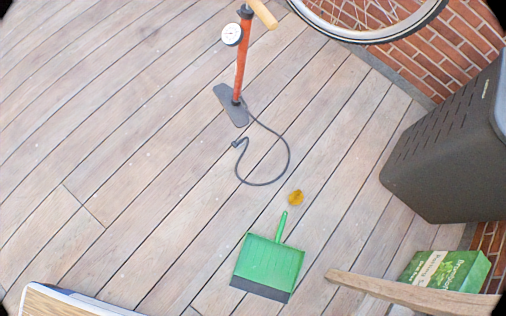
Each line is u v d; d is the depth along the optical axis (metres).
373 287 0.658
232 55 1.266
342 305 0.953
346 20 1.244
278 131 1.160
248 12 0.678
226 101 1.164
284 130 1.166
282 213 0.992
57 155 1.005
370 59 1.327
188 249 0.956
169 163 1.060
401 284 0.569
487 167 0.655
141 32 1.251
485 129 0.593
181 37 1.267
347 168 1.143
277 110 1.195
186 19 1.310
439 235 1.093
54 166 0.989
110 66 1.176
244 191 1.053
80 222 0.936
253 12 0.682
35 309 0.696
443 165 0.780
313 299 0.949
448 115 0.843
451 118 0.804
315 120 1.202
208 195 1.030
